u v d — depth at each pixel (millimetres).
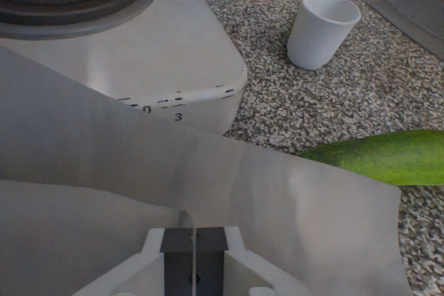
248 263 73
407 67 355
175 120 180
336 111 285
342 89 308
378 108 299
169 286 81
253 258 75
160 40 195
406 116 299
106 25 189
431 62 368
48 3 174
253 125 255
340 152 198
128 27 197
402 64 358
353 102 298
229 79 184
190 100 172
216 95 177
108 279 65
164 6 220
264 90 286
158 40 194
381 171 205
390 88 324
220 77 183
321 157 194
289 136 254
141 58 180
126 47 184
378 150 206
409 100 316
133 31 195
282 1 405
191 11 223
